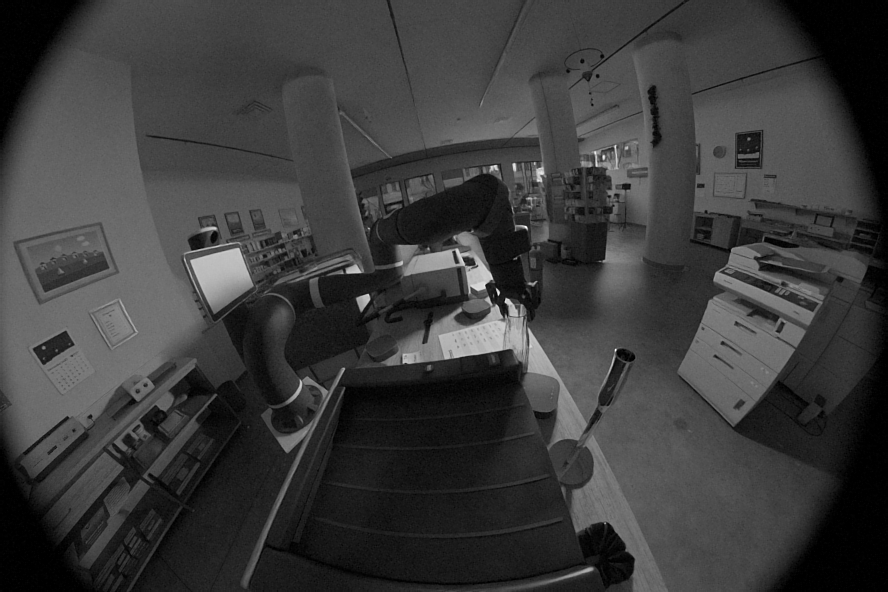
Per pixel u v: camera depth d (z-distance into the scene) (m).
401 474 0.201
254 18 0.725
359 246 3.131
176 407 0.957
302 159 2.351
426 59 2.306
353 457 0.227
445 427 0.258
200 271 0.283
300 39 1.261
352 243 3.019
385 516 0.153
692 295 1.666
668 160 1.814
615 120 4.561
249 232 4.610
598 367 1.402
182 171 2.390
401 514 0.155
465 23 1.549
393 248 0.676
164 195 2.078
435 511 0.155
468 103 4.171
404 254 7.439
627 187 4.764
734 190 1.876
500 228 0.368
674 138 1.576
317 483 0.185
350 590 0.069
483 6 1.244
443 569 0.099
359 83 2.608
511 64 2.511
